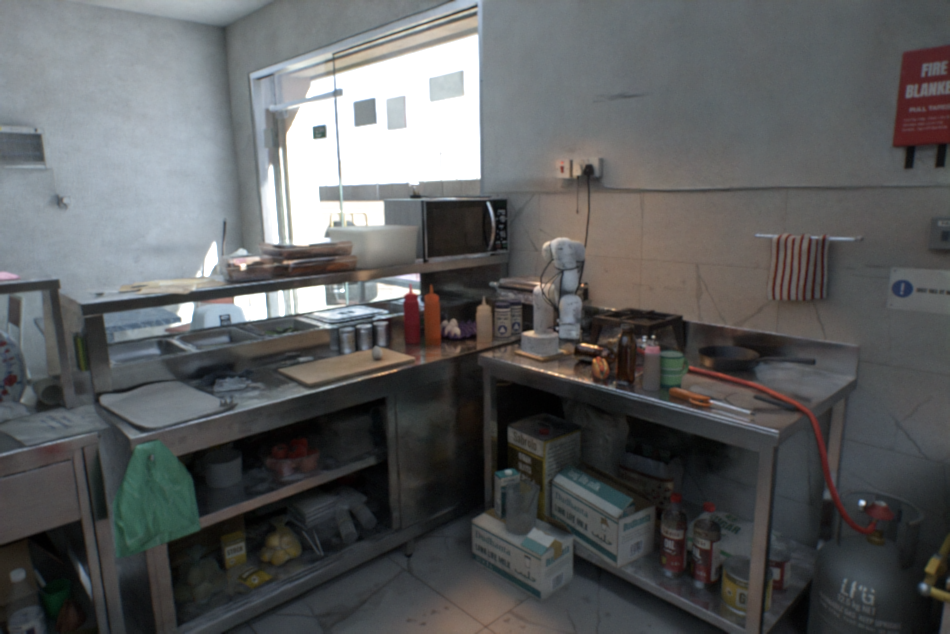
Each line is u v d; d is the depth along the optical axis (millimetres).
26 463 1689
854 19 2028
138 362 2119
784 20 2180
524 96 3093
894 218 2027
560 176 2950
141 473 1749
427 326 2713
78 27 4749
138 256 5249
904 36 1938
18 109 4563
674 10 2466
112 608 1893
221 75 5520
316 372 2293
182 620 2002
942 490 2040
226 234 5737
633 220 2741
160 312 4109
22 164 4546
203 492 2149
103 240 5053
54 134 4733
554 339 2481
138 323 3792
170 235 5402
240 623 2202
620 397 2061
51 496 1734
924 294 1994
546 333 2485
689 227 2553
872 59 2007
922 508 2089
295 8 4559
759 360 2241
